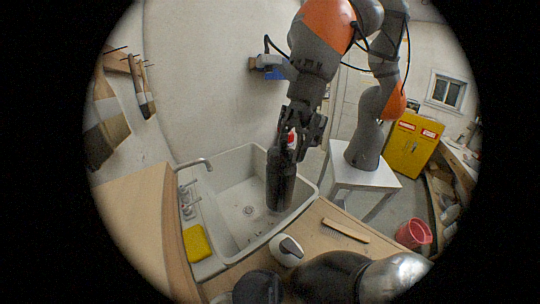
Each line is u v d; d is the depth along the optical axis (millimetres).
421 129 1089
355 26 138
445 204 566
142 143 232
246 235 490
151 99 255
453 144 708
